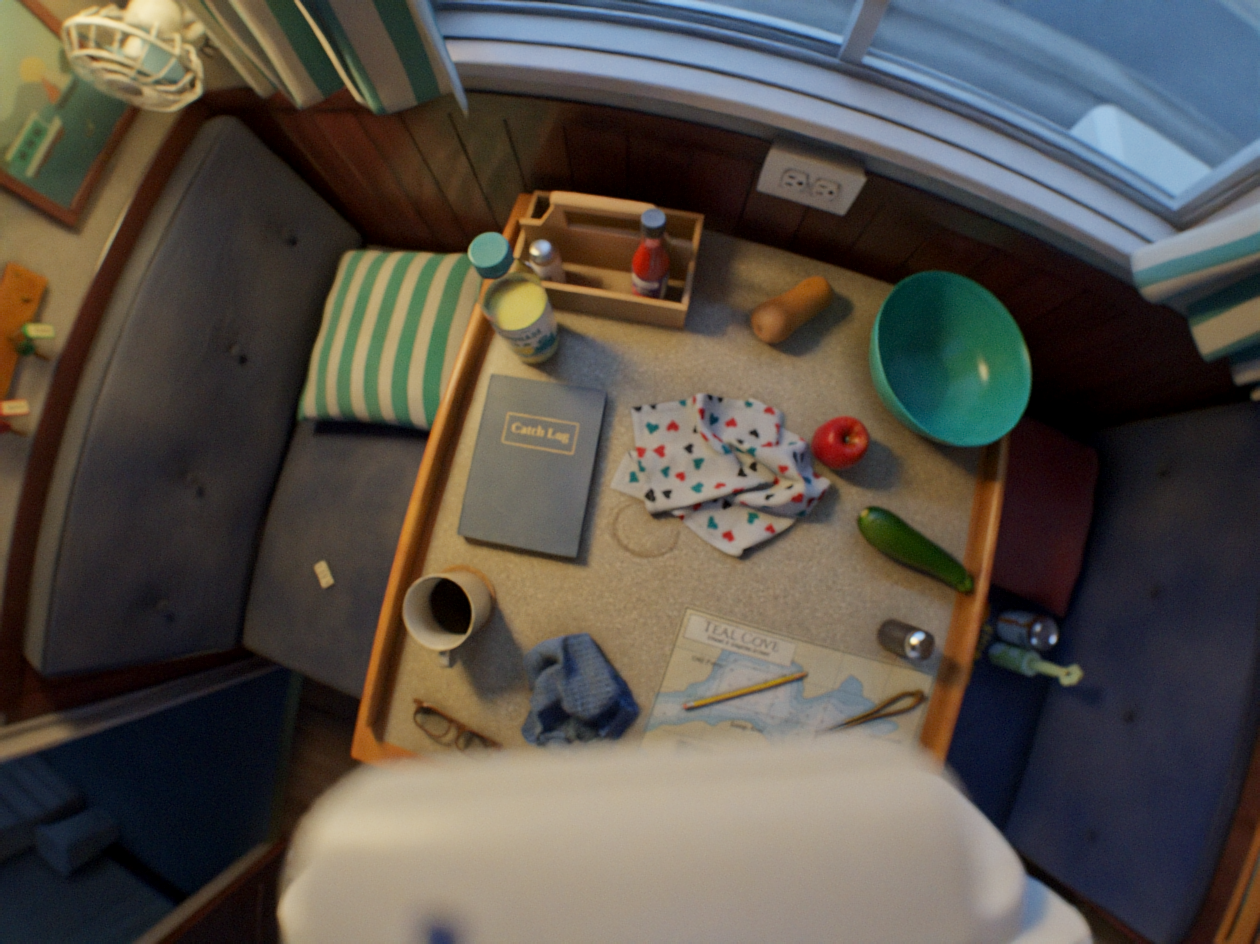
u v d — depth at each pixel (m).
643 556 0.619
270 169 0.667
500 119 0.566
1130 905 0.464
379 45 0.352
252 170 0.634
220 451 0.729
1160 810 0.494
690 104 0.441
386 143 0.648
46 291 0.430
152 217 0.548
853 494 0.629
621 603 0.611
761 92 0.425
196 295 0.607
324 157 0.701
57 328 0.461
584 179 0.662
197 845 1.194
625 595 0.612
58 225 0.418
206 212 0.584
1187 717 0.512
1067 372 0.744
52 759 1.214
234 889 0.921
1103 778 0.613
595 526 0.624
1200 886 0.392
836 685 0.594
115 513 0.549
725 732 0.586
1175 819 0.465
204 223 0.587
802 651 0.600
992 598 0.851
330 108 0.576
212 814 1.215
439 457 0.619
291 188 0.722
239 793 1.231
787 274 0.673
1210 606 0.534
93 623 0.524
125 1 0.354
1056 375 0.769
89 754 1.226
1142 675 0.622
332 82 0.418
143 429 0.573
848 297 0.668
